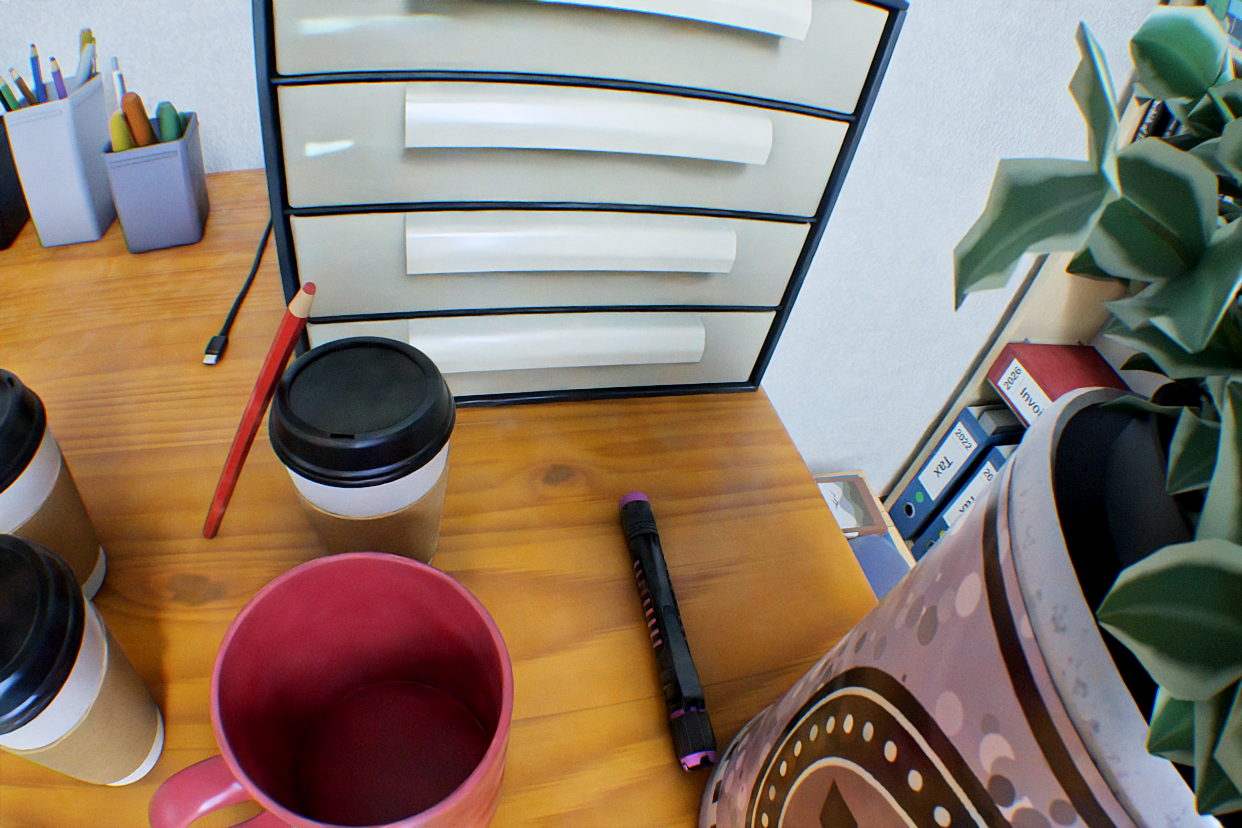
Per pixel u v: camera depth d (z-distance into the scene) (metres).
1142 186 0.065
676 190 0.289
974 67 0.630
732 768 0.217
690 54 0.239
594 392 0.378
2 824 0.162
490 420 0.357
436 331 0.308
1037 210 0.066
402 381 0.218
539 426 0.360
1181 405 0.109
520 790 0.229
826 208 0.313
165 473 0.295
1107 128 0.053
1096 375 0.963
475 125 0.228
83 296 0.376
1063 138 0.729
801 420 1.078
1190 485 0.066
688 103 0.252
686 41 0.235
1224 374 0.061
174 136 0.370
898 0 0.230
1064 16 0.578
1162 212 0.062
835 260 0.825
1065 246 0.057
